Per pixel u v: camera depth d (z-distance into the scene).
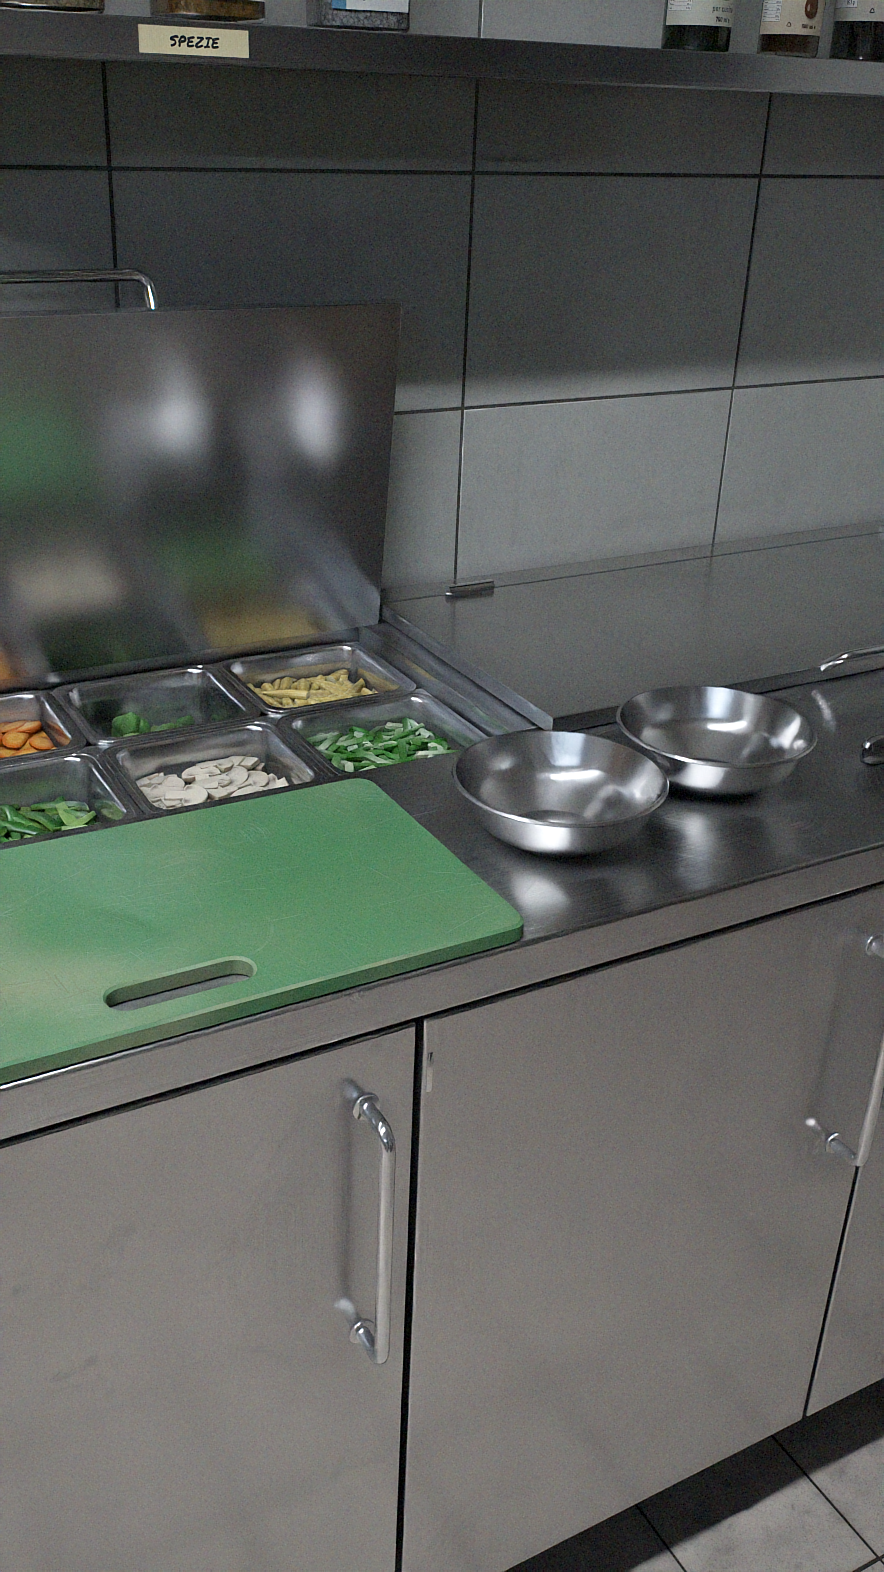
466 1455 1.237
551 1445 1.296
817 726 1.384
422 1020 1.003
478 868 1.105
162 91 1.331
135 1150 0.919
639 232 1.644
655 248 1.663
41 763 1.291
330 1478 1.156
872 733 1.373
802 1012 1.215
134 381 1.320
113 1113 0.899
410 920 1.004
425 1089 1.028
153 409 1.342
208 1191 0.964
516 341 1.622
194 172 1.375
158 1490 1.061
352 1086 0.991
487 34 1.462
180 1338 1.008
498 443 1.665
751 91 1.625
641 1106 1.159
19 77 1.269
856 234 1.799
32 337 1.255
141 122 1.333
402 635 1.573
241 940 0.972
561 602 1.634
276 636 1.538
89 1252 0.935
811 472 1.927
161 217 1.376
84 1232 0.926
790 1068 1.240
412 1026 0.996
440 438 1.625
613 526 1.799
